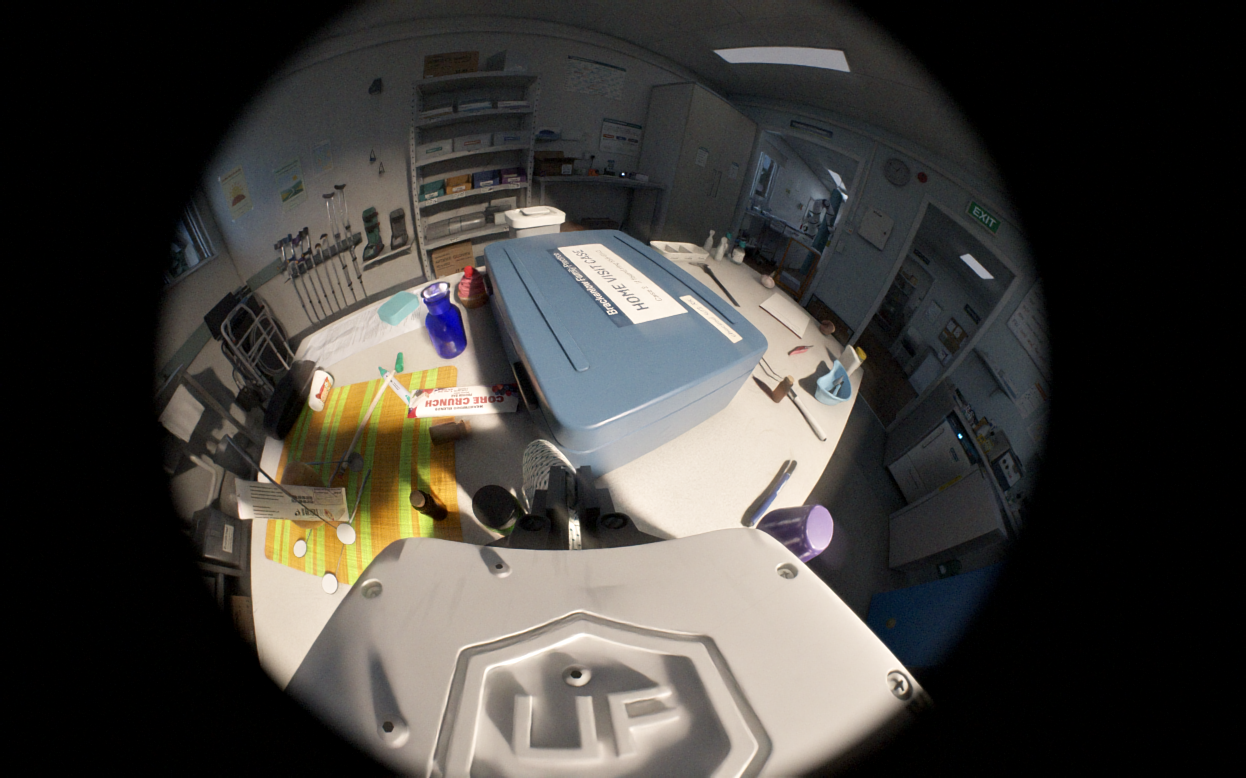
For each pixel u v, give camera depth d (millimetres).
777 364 432
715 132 1449
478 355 354
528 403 203
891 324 3729
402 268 1691
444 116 754
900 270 2810
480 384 320
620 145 1800
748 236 3249
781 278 2550
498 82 816
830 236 4706
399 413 264
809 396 384
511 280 270
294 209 544
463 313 417
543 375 183
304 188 511
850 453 1197
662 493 254
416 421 263
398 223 1365
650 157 1880
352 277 1378
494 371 338
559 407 167
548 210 433
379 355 325
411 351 341
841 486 1020
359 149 666
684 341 230
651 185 1835
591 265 313
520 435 281
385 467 212
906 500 799
